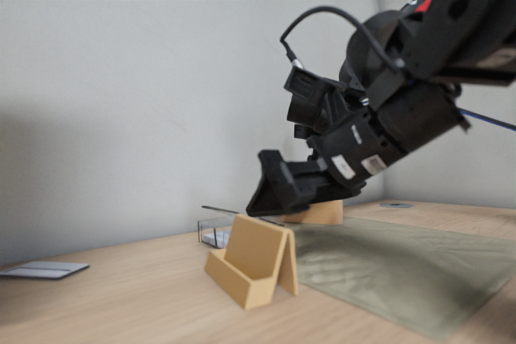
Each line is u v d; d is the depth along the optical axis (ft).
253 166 1.807
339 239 1.273
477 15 0.500
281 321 0.619
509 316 0.624
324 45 2.235
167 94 1.475
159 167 1.448
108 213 1.305
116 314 0.670
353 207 2.247
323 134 0.892
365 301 0.689
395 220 1.684
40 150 1.158
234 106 1.724
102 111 1.293
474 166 2.170
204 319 0.636
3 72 1.096
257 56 1.832
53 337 0.590
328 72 2.262
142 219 1.396
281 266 0.785
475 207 2.089
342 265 0.940
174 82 1.498
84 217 1.248
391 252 1.063
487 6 0.490
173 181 1.492
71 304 0.730
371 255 1.036
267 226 0.799
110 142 1.312
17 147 1.116
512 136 1.996
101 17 1.294
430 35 0.584
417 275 0.839
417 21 0.740
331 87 0.880
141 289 0.806
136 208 1.380
